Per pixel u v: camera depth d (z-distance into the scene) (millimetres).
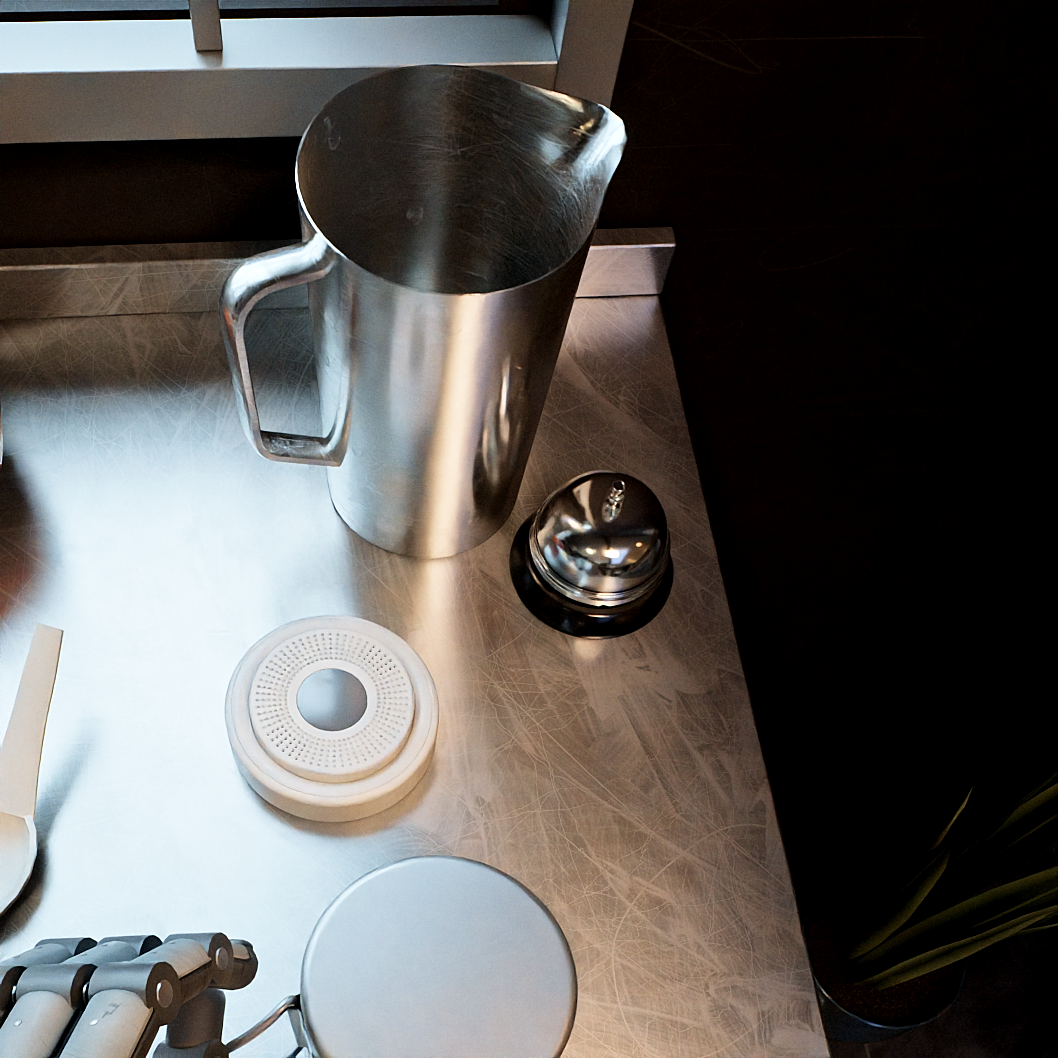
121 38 425
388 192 434
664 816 483
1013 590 927
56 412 526
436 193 439
